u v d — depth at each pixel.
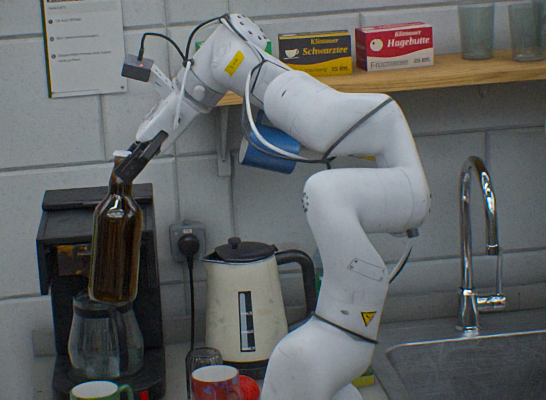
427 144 3.135
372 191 2.063
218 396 2.661
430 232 3.173
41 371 3.025
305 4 3.052
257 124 2.894
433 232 3.174
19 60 3.012
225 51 2.328
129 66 2.437
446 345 3.052
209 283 2.939
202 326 3.130
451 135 3.140
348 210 2.029
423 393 3.061
